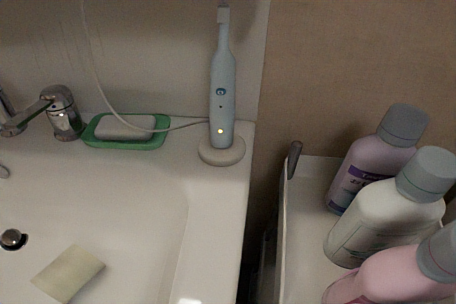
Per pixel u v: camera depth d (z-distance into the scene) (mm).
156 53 411
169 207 444
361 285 264
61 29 378
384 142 359
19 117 346
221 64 319
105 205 489
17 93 484
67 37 389
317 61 413
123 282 452
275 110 496
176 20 367
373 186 327
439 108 455
